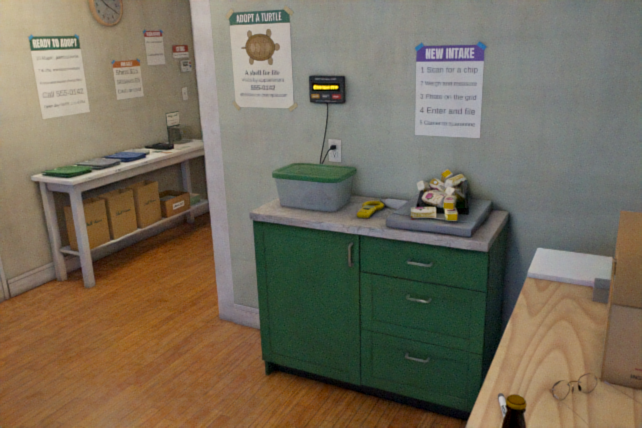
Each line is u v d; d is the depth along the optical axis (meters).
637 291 1.213
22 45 3.883
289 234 2.644
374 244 2.463
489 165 2.581
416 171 2.746
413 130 2.697
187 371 3.043
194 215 5.678
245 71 3.020
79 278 4.291
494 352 2.654
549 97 2.391
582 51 2.290
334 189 2.977
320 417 2.644
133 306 3.810
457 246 2.262
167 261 4.570
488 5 2.399
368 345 2.618
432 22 2.521
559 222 2.512
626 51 2.222
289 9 2.809
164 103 5.154
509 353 1.444
